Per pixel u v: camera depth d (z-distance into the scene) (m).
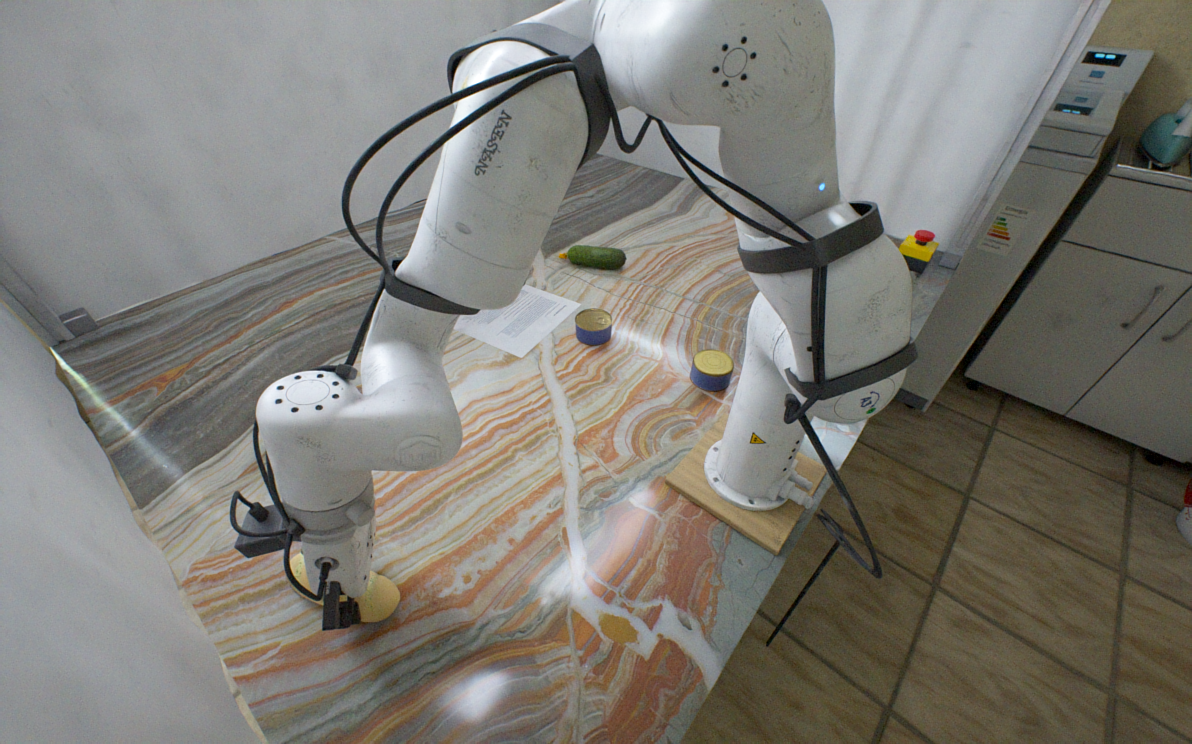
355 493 0.427
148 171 0.947
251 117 1.033
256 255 1.163
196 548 0.621
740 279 1.105
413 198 1.412
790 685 1.128
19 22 0.760
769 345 0.492
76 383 0.848
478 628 0.549
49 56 0.797
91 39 0.821
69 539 0.420
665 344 0.930
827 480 0.699
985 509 1.473
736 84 0.278
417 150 1.352
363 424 0.373
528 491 0.684
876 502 1.491
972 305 1.450
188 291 1.066
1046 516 1.456
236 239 1.117
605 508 0.664
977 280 1.409
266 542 0.450
